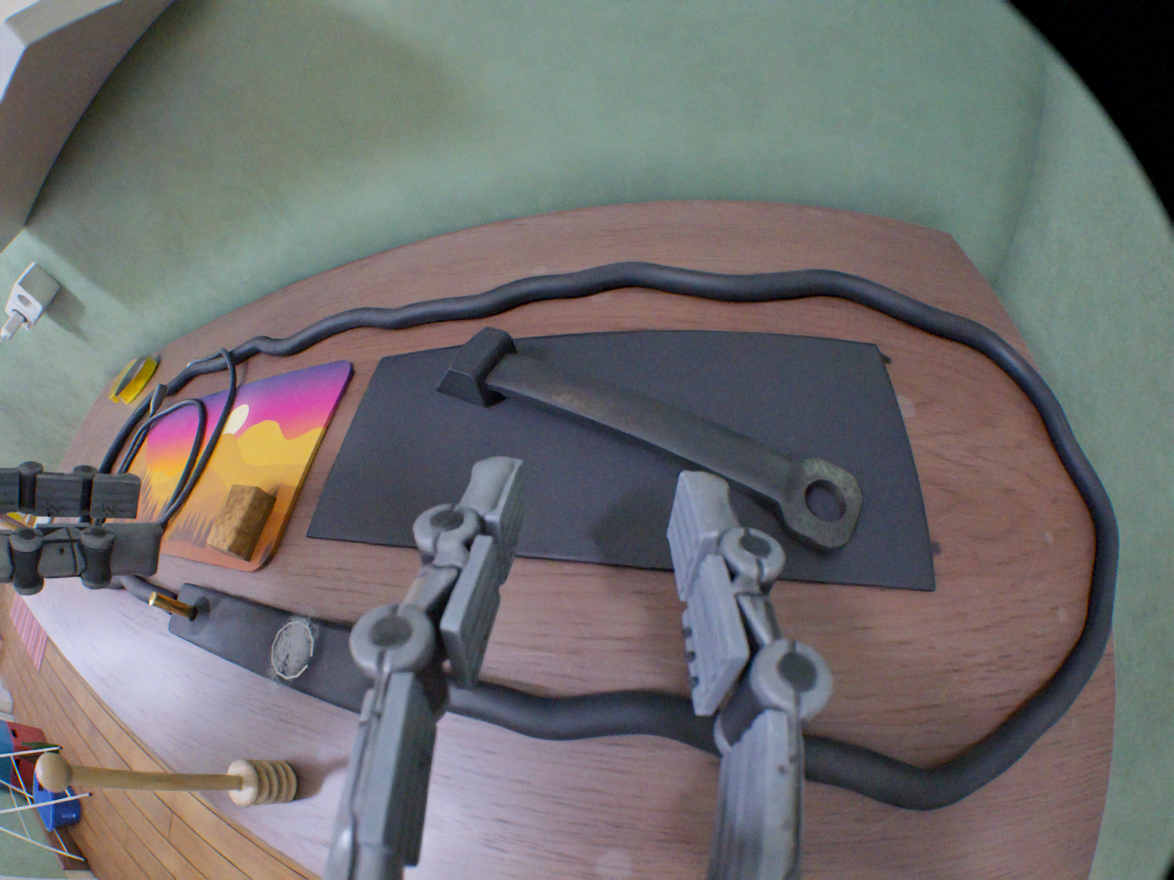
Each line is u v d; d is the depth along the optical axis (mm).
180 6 90
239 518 213
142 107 174
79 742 1534
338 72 184
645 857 113
